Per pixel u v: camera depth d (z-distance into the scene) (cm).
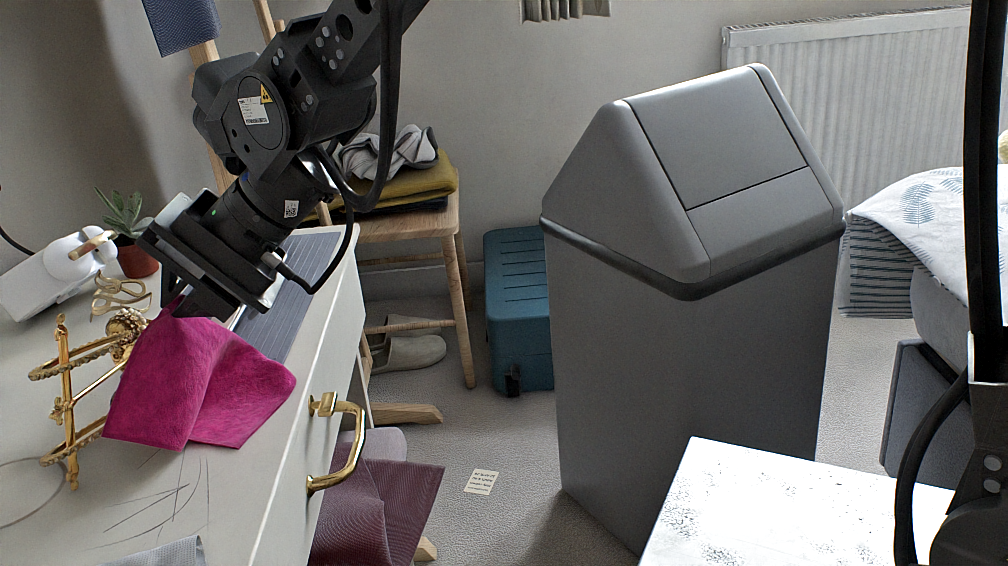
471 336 228.5
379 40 47.7
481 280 251.0
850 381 194.4
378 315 244.2
